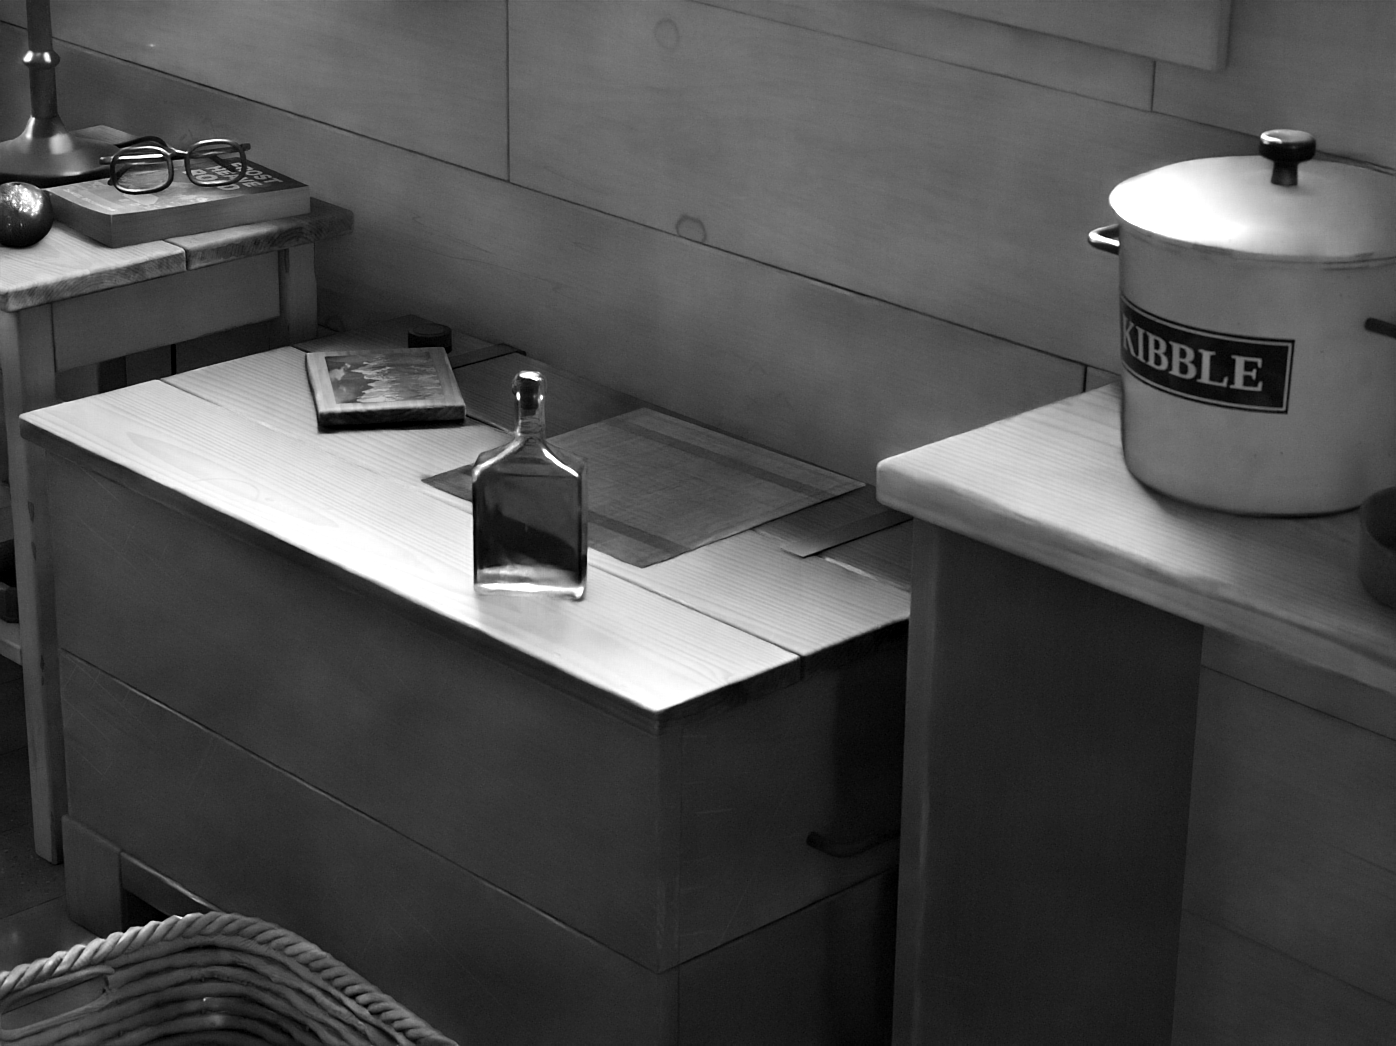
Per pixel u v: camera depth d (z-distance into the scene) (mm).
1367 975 2283
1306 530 1921
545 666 2163
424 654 2290
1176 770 2299
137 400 2635
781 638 2200
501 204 2789
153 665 2570
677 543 2356
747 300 2588
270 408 2621
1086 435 2070
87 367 3141
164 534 2509
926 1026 2174
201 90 3083
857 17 2420
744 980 2247
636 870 2169
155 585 2538
